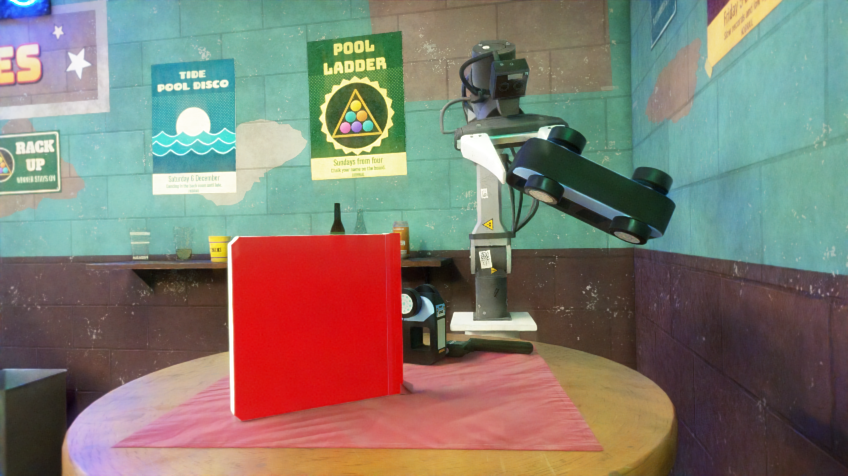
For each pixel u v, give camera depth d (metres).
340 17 2.264
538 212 2.097
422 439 0.439
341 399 0.536
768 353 0.885
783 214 0.822
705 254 1.192
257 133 2.349
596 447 0.417
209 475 0.383
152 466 0.401
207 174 2.399
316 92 2.287
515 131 0.667
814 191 0.732
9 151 2.623
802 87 0.760
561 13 2.074
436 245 2.184
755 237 0.925
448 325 2.176
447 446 0.423
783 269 0.826
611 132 2.038
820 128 0.715
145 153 2.468
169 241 2.445
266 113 2.339
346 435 0.451
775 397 0.864
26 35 2.599
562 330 2.081
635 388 0.574
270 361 0.504
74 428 0.488
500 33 2.123
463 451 0.415
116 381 2.508
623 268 2.032
